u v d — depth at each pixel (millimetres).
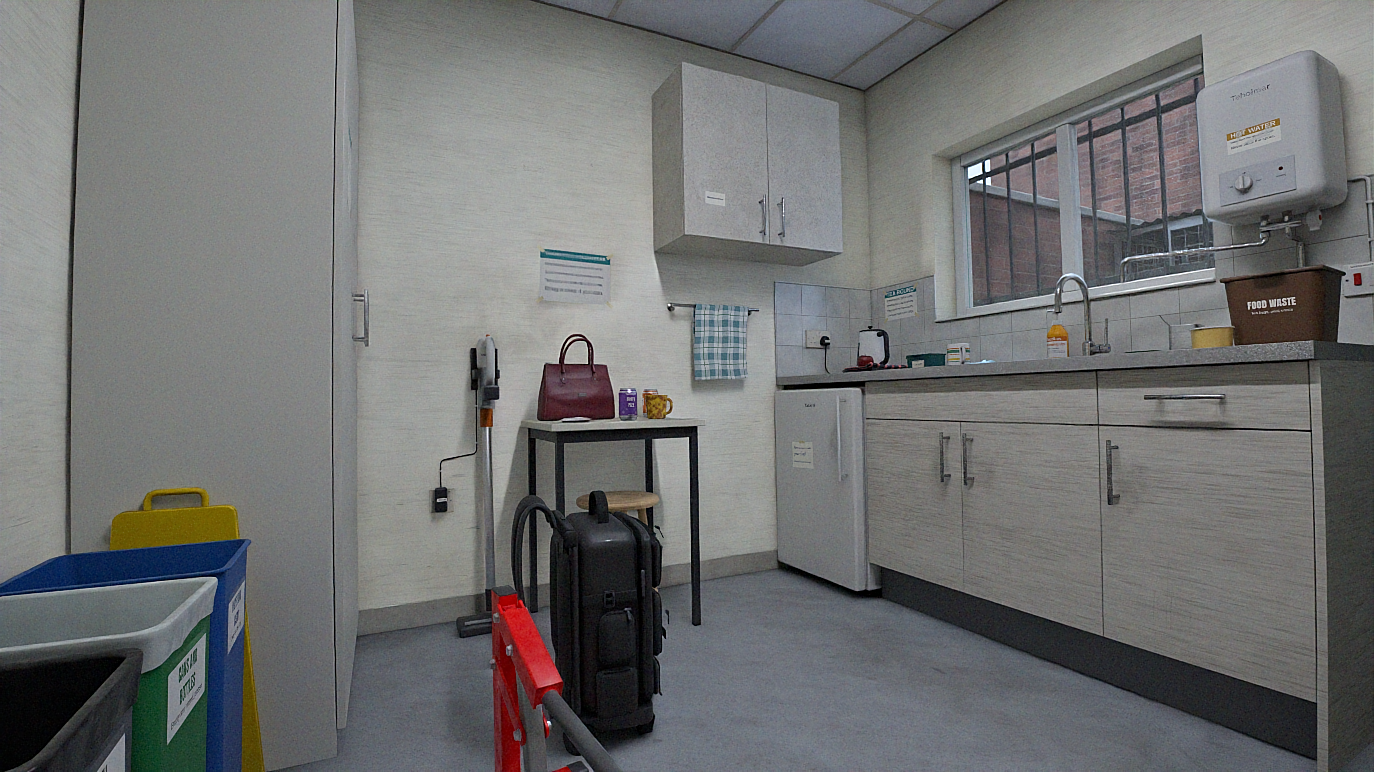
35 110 1066
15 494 1014
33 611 847
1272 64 1570
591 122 2563
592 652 1394
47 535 1113
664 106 2565
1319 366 1221
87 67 1210
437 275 2272
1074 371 1723
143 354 1242
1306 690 1232
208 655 922
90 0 1214
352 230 1838
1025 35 2424
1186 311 1927
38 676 619
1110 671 1652
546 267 2457
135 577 1134
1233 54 1807
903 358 3016
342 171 1421
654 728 1492
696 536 2188
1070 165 2402
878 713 1541
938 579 2107
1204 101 1710
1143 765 1281
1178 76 2052
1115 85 2215
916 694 1635
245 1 1340
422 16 2273
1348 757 1248
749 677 1762
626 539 1434
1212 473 1392
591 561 1399
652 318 2660
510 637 1015
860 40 2780
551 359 2455
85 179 1206
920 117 2919
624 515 1621
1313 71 1500
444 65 2304
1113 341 2131
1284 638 1268
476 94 2355
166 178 1268
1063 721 1472
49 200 1121
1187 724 1433
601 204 2571
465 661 1895
